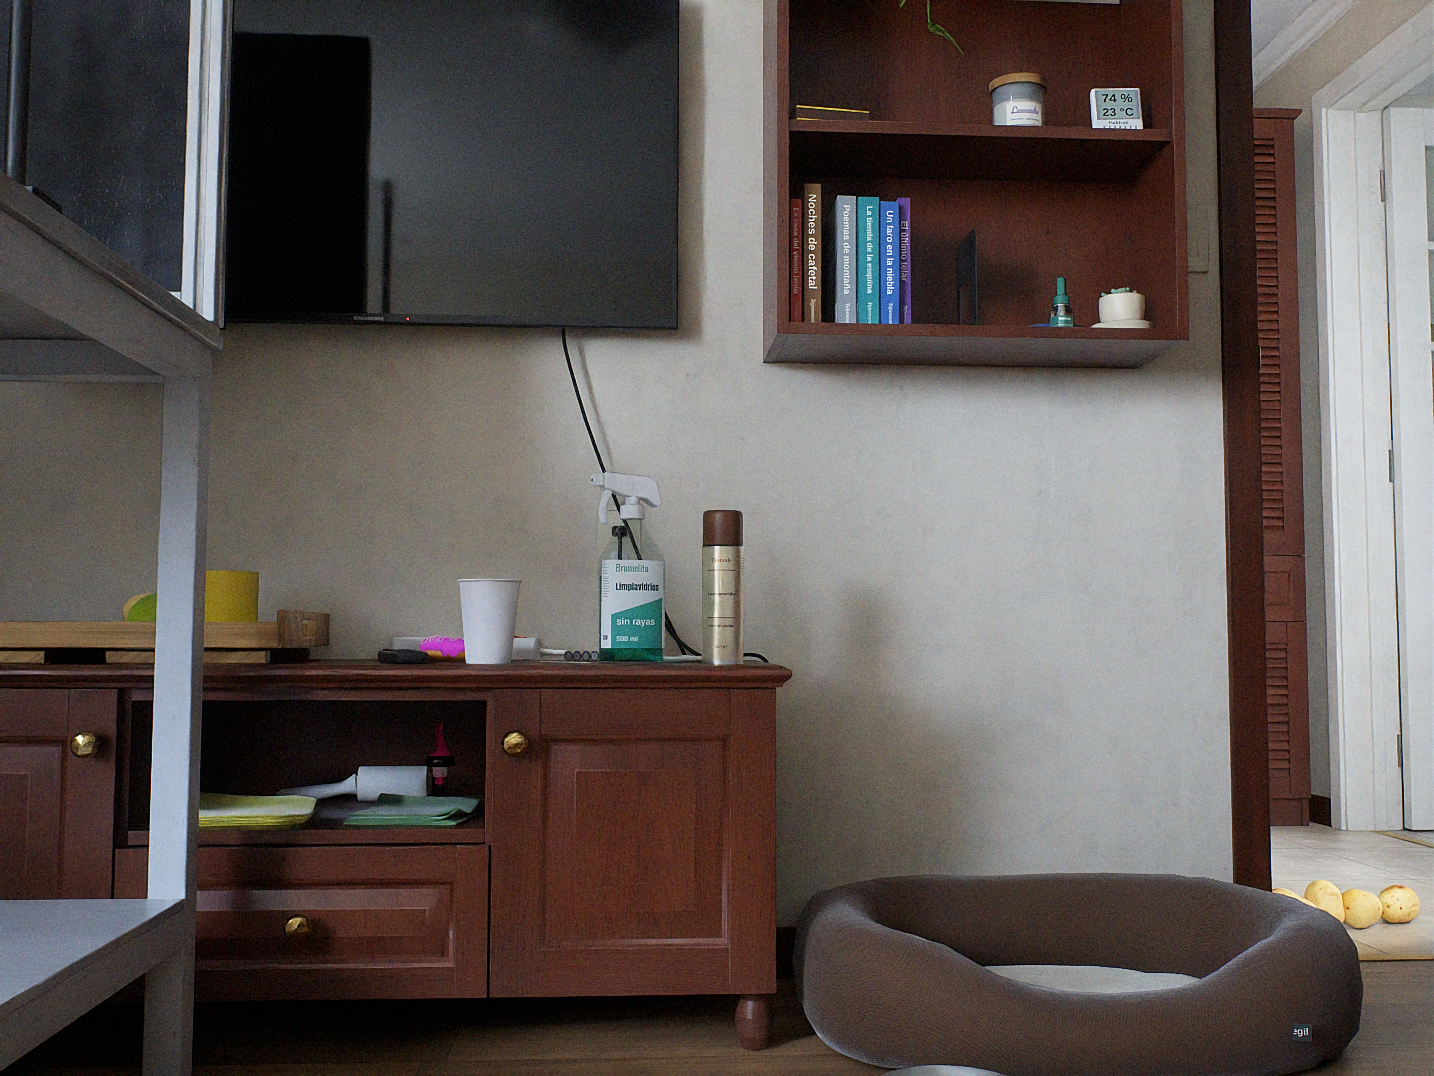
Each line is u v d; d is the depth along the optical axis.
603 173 2.191
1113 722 2.247
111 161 1.721
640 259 2.185
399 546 2.190
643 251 2.187
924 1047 1.660
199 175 1.683
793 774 2.207
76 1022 1.923
